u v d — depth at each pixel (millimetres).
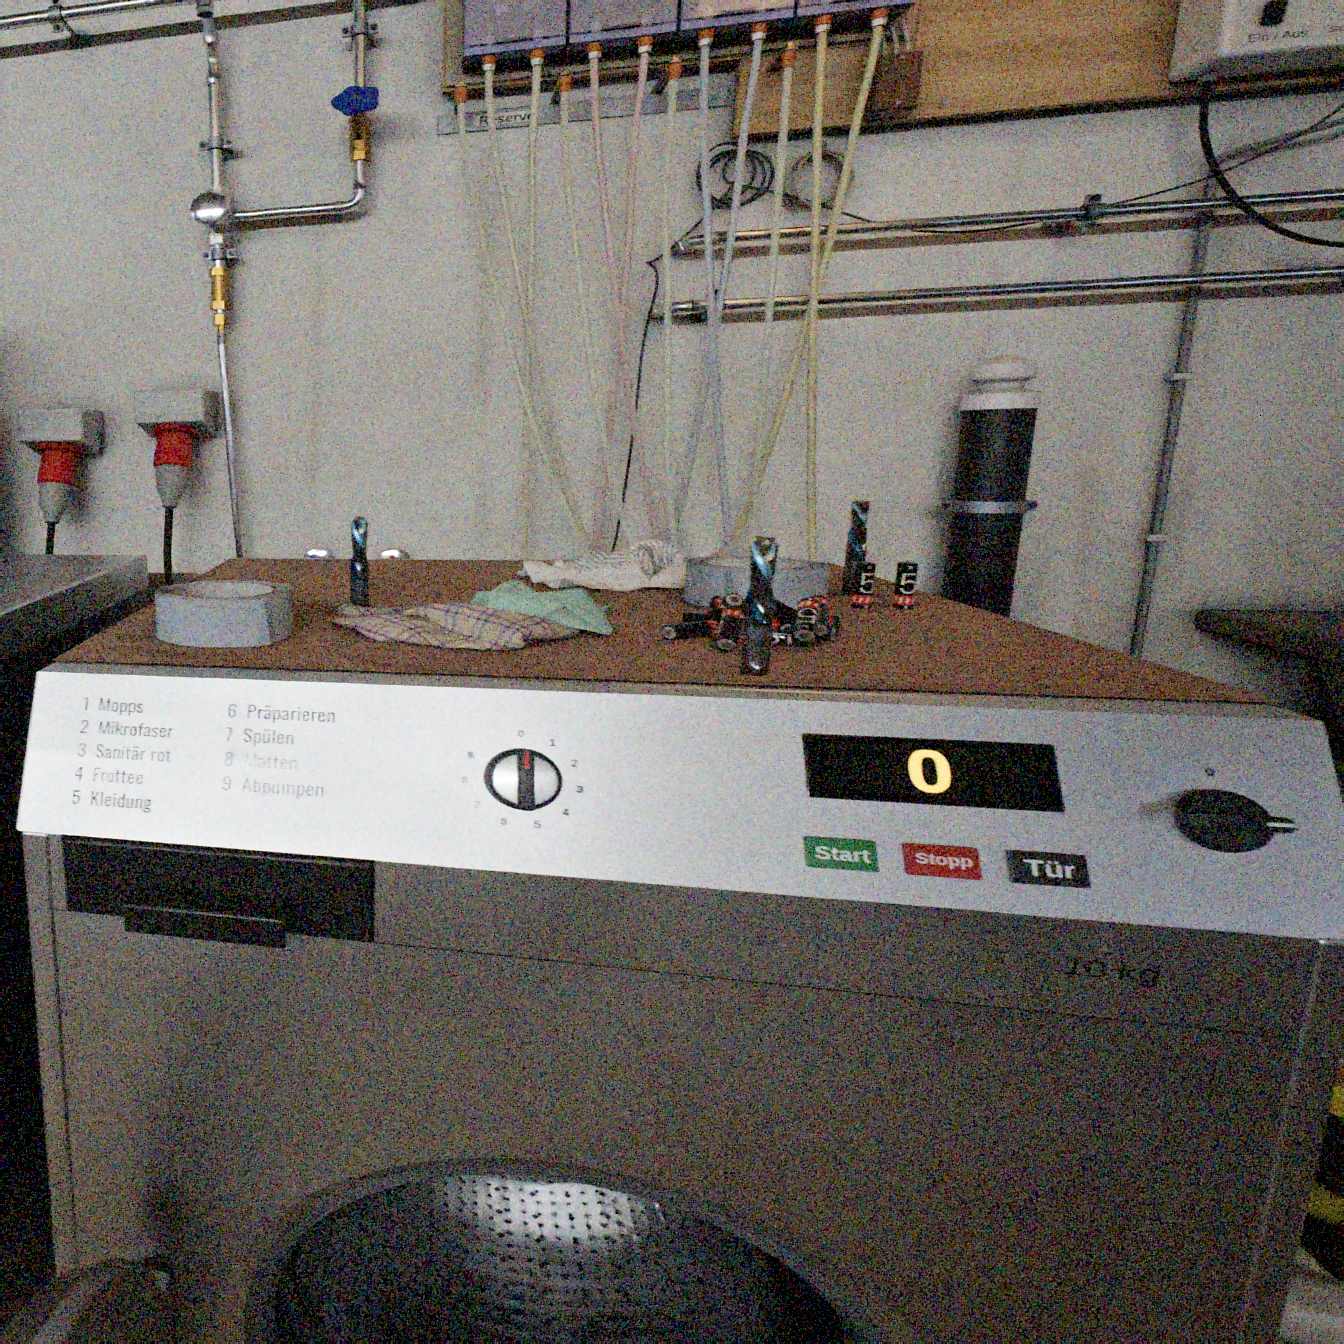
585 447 1426
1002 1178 514
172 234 1513
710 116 1304
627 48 1248
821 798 522
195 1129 635
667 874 528
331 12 1394
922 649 651
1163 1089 486
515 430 1445
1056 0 1159
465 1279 950
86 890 615
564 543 1460
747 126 1212
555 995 555
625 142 1335
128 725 626
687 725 548
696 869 526
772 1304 778
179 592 772
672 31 1199
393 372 1472
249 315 1508
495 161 1279
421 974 573
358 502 1525
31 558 1341
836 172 1282
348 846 572
